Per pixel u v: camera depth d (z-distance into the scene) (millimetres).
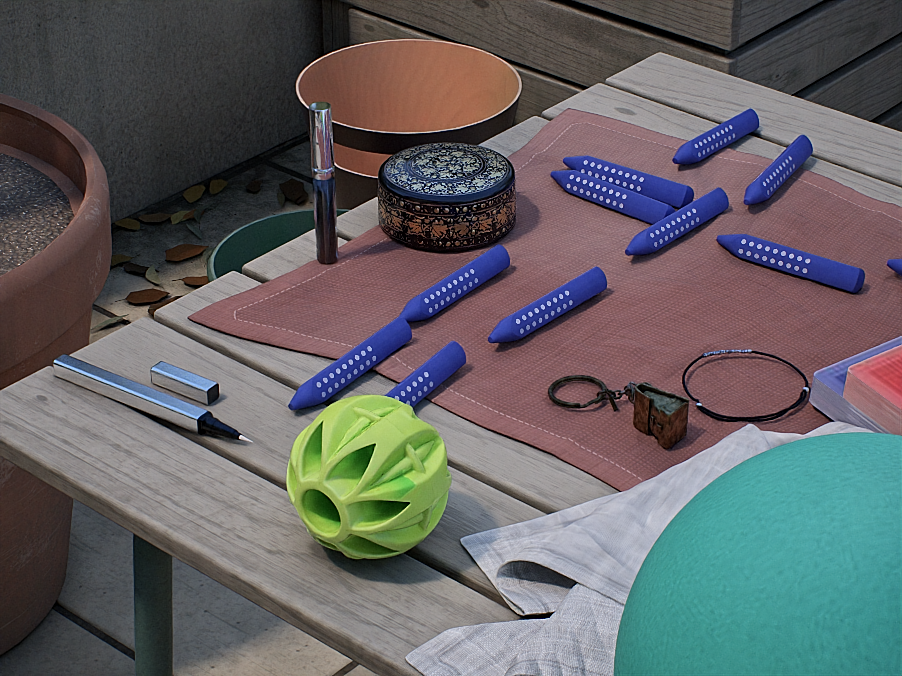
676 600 756
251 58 2903
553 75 2689
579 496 1053
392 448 968
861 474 754
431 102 2662
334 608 979
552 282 1227
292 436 1097
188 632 2106
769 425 1099
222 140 2915
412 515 973
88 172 1984
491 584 994
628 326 1184
